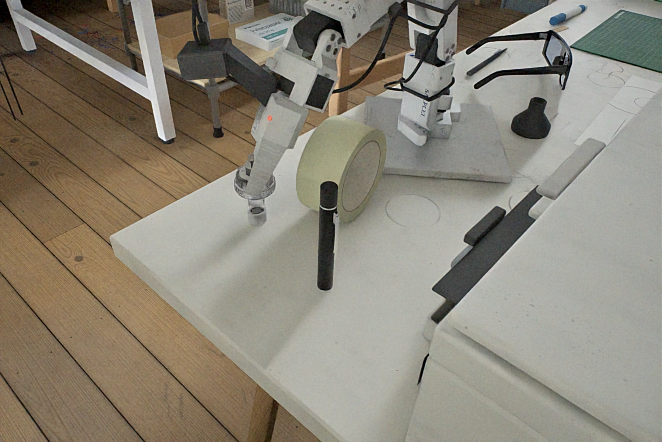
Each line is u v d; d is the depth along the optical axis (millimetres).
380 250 534
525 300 284
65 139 2053
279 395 420
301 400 402
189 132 2121
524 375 262
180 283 491
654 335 268
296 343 442
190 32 2116
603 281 297
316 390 409
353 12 451
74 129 2113
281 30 2268
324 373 421
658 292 291
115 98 2327
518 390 261
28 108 2235
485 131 702
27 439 1124
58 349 1302
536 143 706
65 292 1446
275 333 450
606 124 751
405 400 404
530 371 255
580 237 325
